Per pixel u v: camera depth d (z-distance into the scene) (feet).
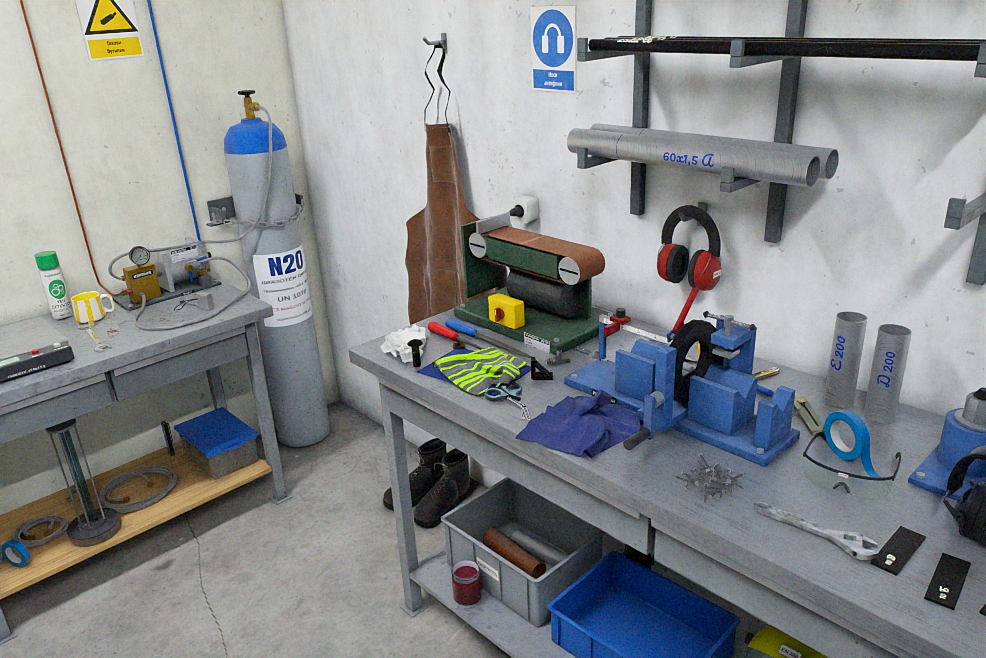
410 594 7.717
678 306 6.661
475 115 7.757
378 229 9.692
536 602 6.754
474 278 7.390
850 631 3.977
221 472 9.375
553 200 7.343
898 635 3.630
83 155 8.575
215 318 8.361
